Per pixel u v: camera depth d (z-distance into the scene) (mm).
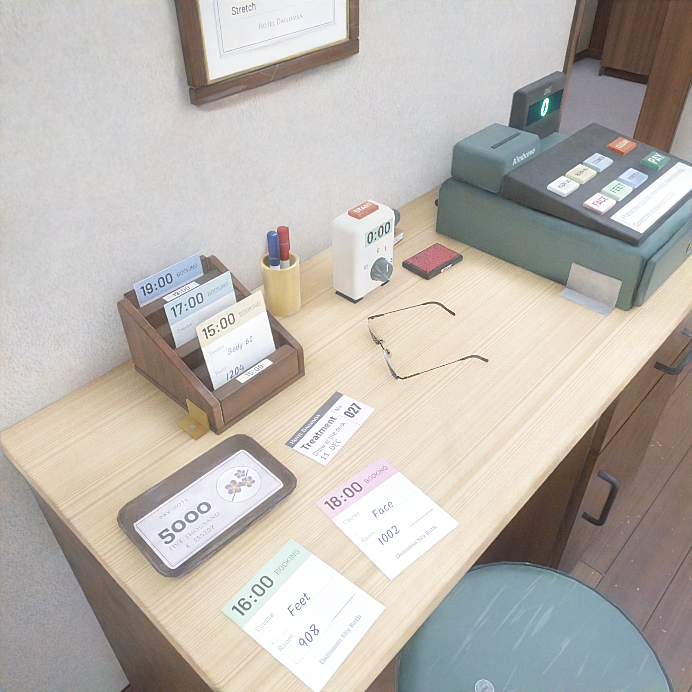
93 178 752
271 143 933
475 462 759
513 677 804
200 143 842
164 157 811
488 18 1195
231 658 587
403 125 1145
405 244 1135
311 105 959
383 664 597
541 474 748
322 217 1089
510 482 736
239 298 864
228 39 792
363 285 978
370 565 657
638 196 1010
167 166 820
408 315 978
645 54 3948
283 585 639
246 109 873
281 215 1013
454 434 793
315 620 612
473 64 1224
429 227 1180
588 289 998
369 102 1052
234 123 869
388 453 770
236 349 800
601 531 1587
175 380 800
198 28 751
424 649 839
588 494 1144
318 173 1035
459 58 1182
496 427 801
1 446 791
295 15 851
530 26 1315
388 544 674
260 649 593
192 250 910
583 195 999
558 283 1039
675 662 1344
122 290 851
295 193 1015
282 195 996
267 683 570
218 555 667
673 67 2224
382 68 1039
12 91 648
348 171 1087
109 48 701
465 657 826
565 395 843
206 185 879
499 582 909
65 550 937
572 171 1037
